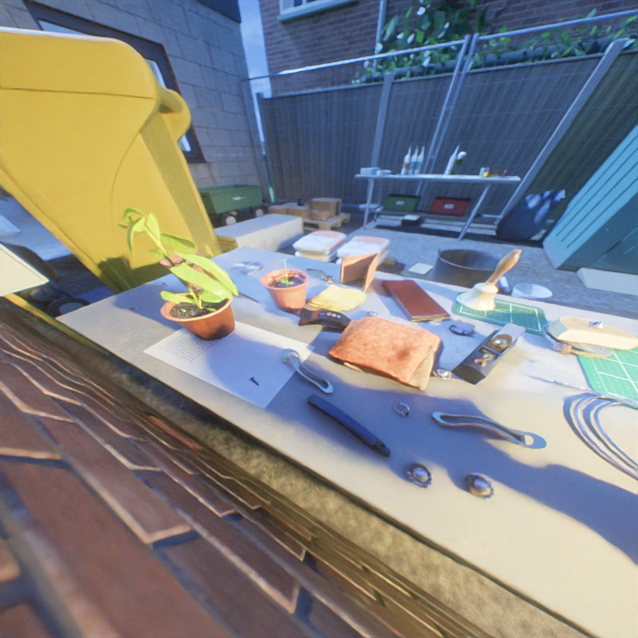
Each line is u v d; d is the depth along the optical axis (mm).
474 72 2348
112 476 198
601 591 176
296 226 2547
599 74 2044
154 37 2292
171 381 343
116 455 252
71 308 1368
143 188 931
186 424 875
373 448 256
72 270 2076
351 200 3926
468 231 3019
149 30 2243
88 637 82
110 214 964
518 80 2269
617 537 200
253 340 417
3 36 586
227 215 3005
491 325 449
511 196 2949
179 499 232
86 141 777
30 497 123
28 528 107
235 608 135
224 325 399
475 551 194
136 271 1208
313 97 3104
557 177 2638
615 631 161
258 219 2473
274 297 460
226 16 2722
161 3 2237
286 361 364
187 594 121
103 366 1120
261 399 316
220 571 160
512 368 359
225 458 723
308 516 579
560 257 2006
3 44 594
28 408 231
